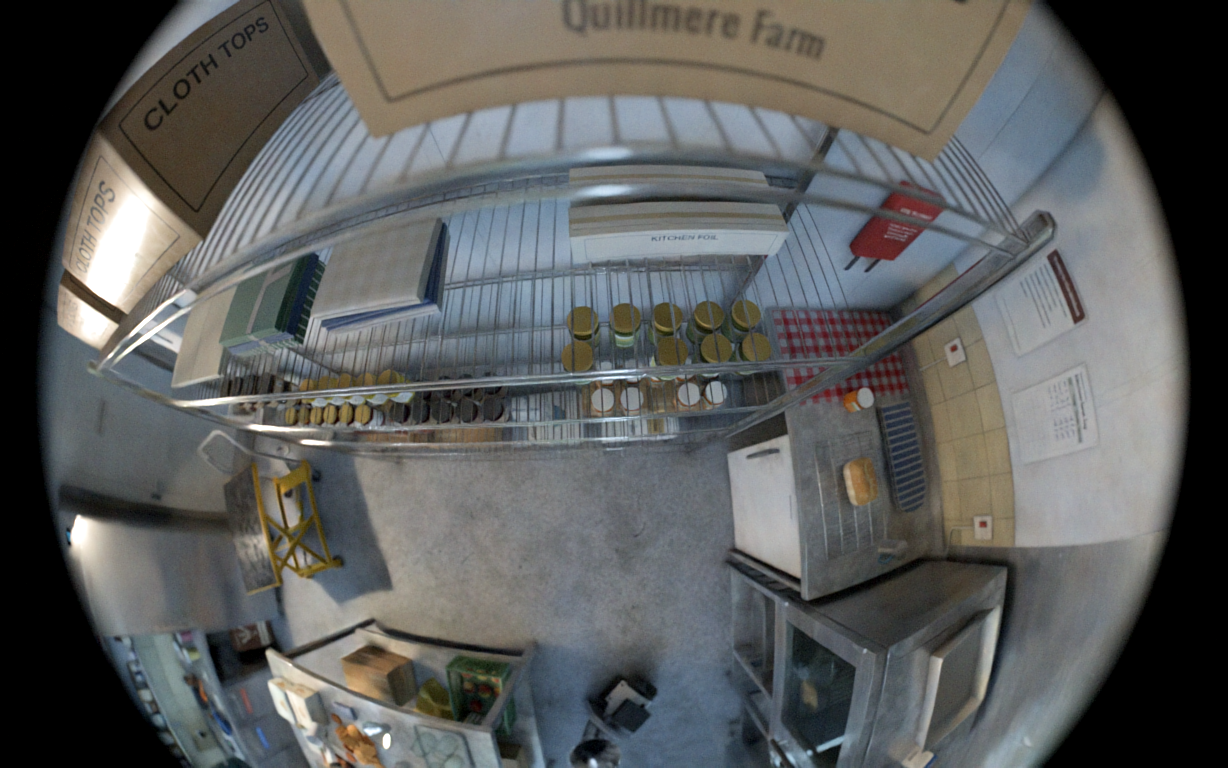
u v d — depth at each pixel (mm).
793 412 1028
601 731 1144
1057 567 272
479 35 103
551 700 1426
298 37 170
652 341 774
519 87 137
